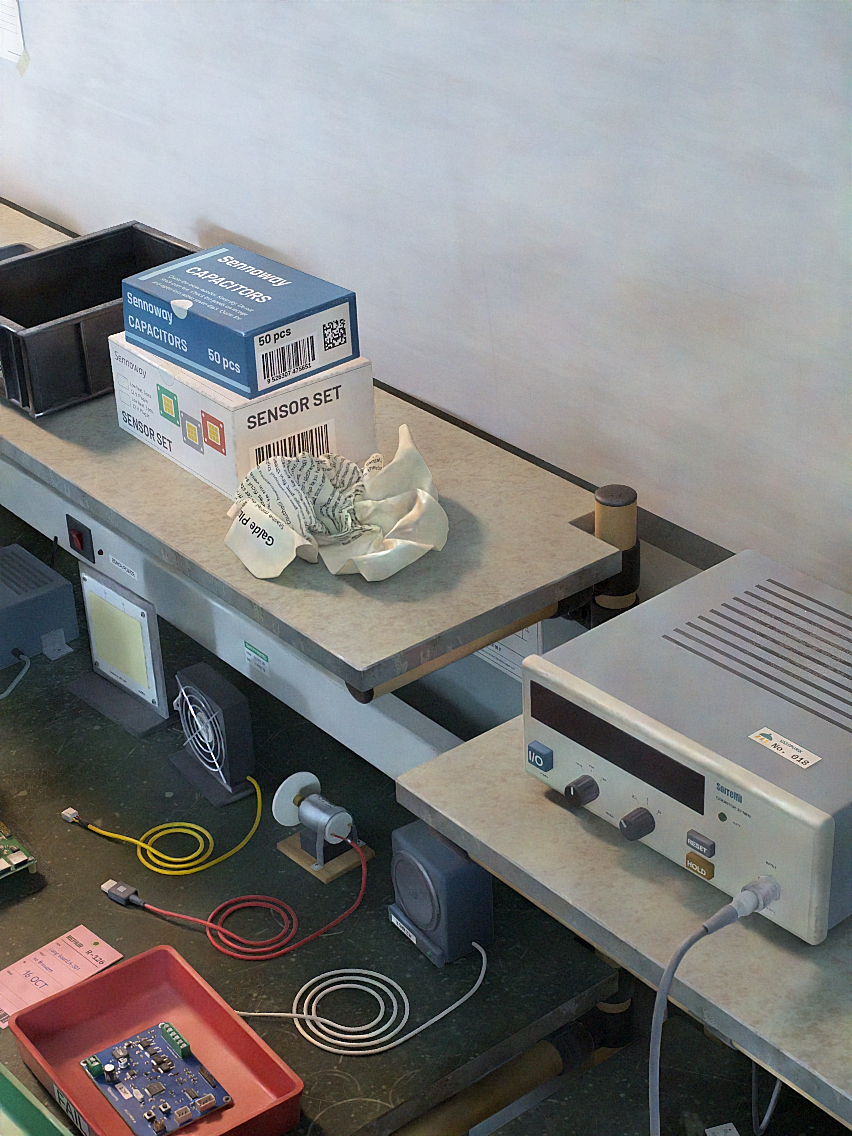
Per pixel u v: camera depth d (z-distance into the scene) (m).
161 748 1.801
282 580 1.326
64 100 1.860
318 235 1.605
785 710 1.083
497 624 1.291
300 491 1.331
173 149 1.736
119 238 1.706
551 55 1.319
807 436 1.253
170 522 1.403
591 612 1.408
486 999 1.498
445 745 1.584
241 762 1.719
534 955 1.539
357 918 1.586
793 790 1.021
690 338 1.306
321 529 1.345
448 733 1.599
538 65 1.332
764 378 1.265
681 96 1.239
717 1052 1.440
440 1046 1.457
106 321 1.564
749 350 1.267
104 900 1.618
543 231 1.386
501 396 1.487
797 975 1.026
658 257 1.304
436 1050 1.454
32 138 1.936
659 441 1.365
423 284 1.516
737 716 1.080
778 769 1.037
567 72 1.312
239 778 1.727
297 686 1.723
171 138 1.733
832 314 1.202
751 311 1.254
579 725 1.113
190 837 1.685
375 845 1.666
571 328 1.397
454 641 1.271
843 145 1.151
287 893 1.616
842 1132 1.369
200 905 1.607
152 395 1.474
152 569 1.868
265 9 1.557
